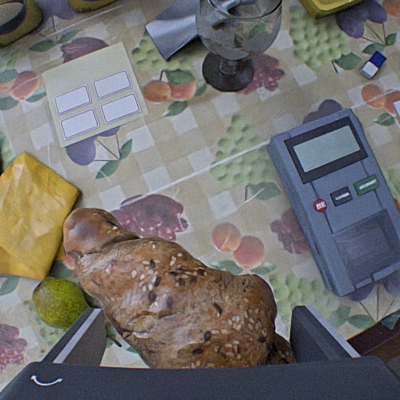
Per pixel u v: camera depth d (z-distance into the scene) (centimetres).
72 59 41.5
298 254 37.5
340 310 36.3
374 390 6.0
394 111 40.3
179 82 40.9
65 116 40.2
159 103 40.4
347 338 35.8
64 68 41.3
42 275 35.2
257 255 37.5
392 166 39.1
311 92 40.7
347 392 6.0
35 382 6.4
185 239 37.8
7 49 41.9
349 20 42.6
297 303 36.5
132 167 39.1
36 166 38.2
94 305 36.5
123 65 41.3
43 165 38.6
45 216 36.3
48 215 36.3
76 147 39.5
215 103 40.4
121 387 6.5
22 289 36.7
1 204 35.9
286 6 42.8
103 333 13.4
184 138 39.7
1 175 37.5
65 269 37.2
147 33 42.1
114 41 41.9
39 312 31.1
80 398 6.1
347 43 41.9
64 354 9.3
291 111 40.2
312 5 39.7
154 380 6.8
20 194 36.6
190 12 41.7
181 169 39.1
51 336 35.9
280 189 38.7
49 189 37.6
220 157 39.3
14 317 36.2
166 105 40.4
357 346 60.6
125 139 39.7
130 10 42.7
